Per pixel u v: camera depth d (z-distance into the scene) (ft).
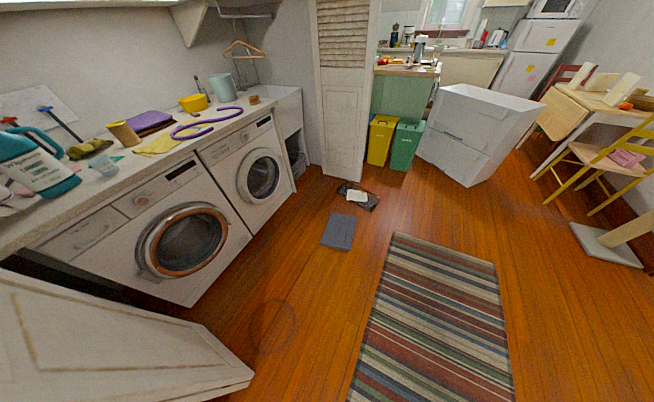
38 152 1.650
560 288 3.567
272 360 3.017
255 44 4.879
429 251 4.291
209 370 2.040
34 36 2.166
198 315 3.545
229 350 3.081
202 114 3.405
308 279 3.971
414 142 5.625
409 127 5.550
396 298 3.604
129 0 2.405
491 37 8.501
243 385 2.609
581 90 5.233
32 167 1.626
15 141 1.515
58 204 1.730
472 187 5.817
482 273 3.861
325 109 4.837
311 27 3.648
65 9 2.308
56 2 1.957
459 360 2.890
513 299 3.484
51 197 1.793
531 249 4.203
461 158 5.665
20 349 0.918
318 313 3.494
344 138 5.206
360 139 5.005
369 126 6.229
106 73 2.846
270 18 4.272
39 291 1.380
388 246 4.455
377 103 6.374
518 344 2.992
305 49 4.421
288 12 4.028
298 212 5.389
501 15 8.395
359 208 5.392
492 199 5.404
